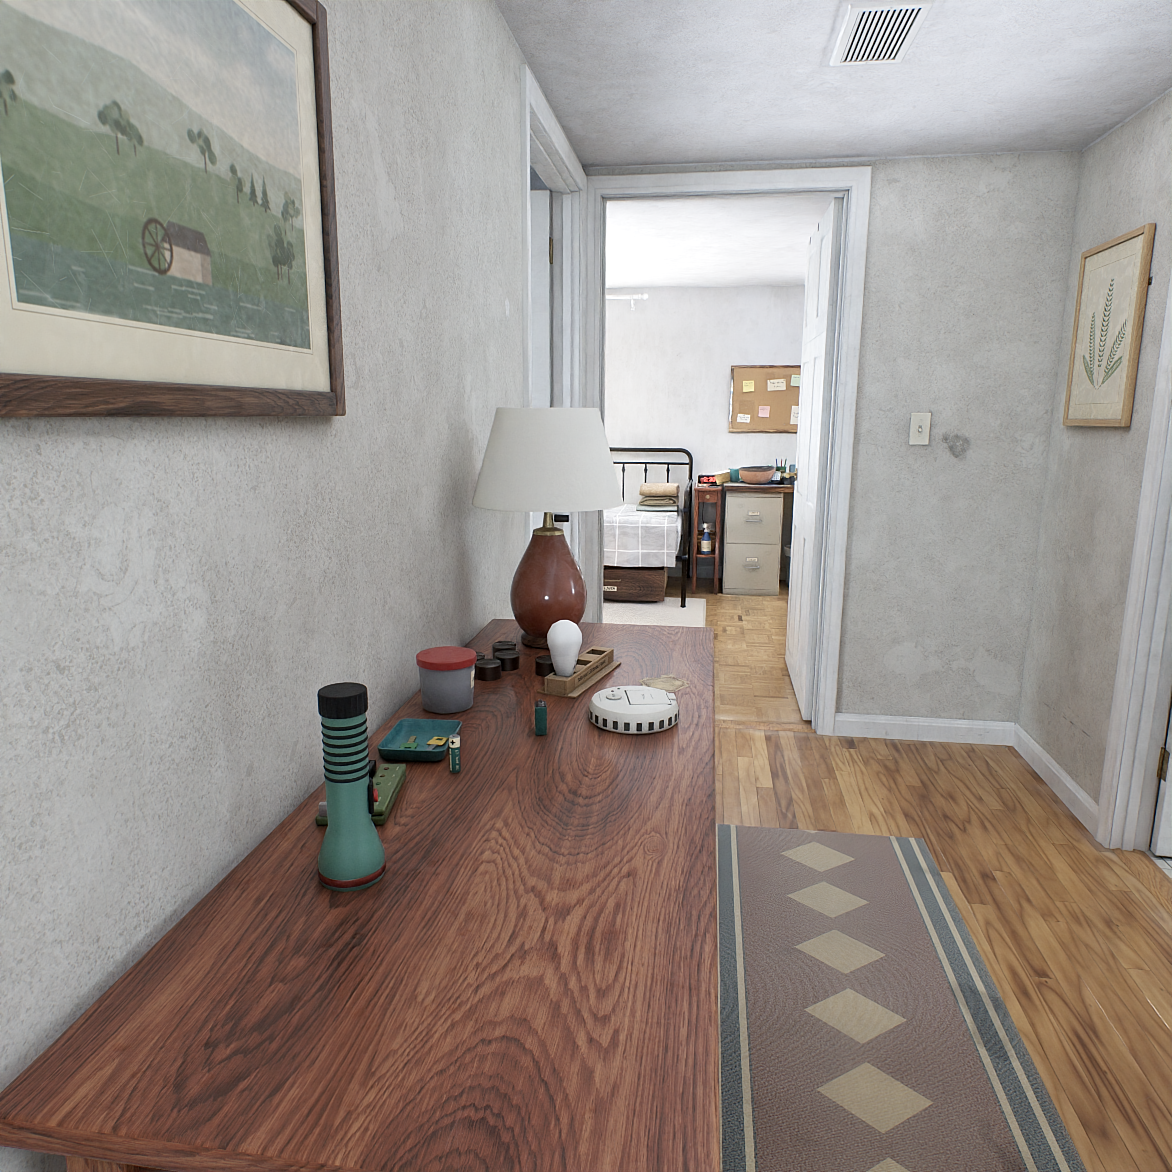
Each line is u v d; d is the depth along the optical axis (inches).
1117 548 98.94
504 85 76.25
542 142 97.50
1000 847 98.67
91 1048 24.86
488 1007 26.64
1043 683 119.06
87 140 25.47
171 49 29.21
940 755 124.82
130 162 27.37
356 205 45.92
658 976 28.13
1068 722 110.54
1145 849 97.85
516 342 84.25
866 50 81.47
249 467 36.12
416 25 53.96
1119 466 99.13
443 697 51.76
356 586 47.61
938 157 114.83
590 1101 23.05
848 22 75.06
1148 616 92.78
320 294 40.84
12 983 24.45
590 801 40.61
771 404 243.12
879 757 124.01
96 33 25.69
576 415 61.32
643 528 212.68
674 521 212.48
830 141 109.37
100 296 26.23
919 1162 57.22
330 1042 25.14
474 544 71.50
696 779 43.07
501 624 73.65
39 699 25.09
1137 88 90.88
